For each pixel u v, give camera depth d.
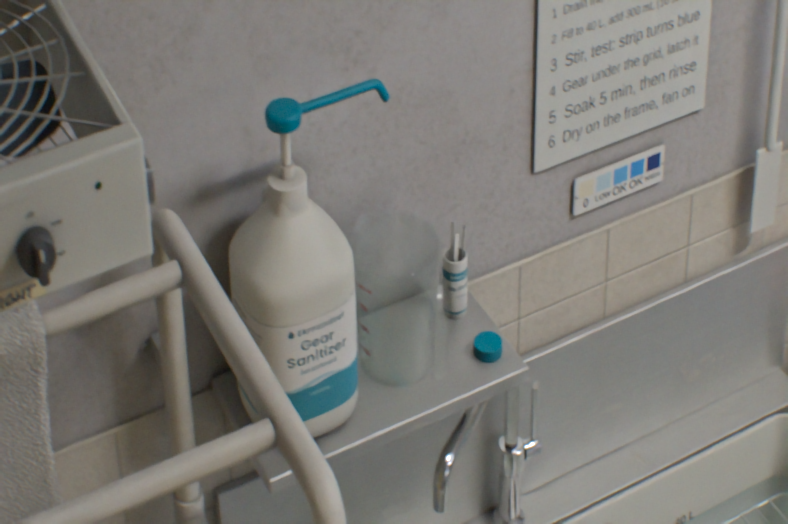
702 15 2.340
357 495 2.376
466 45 2.161
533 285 2.398
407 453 2.391
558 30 2.219
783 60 2.405
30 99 1.568
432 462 2.425
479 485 2.496
